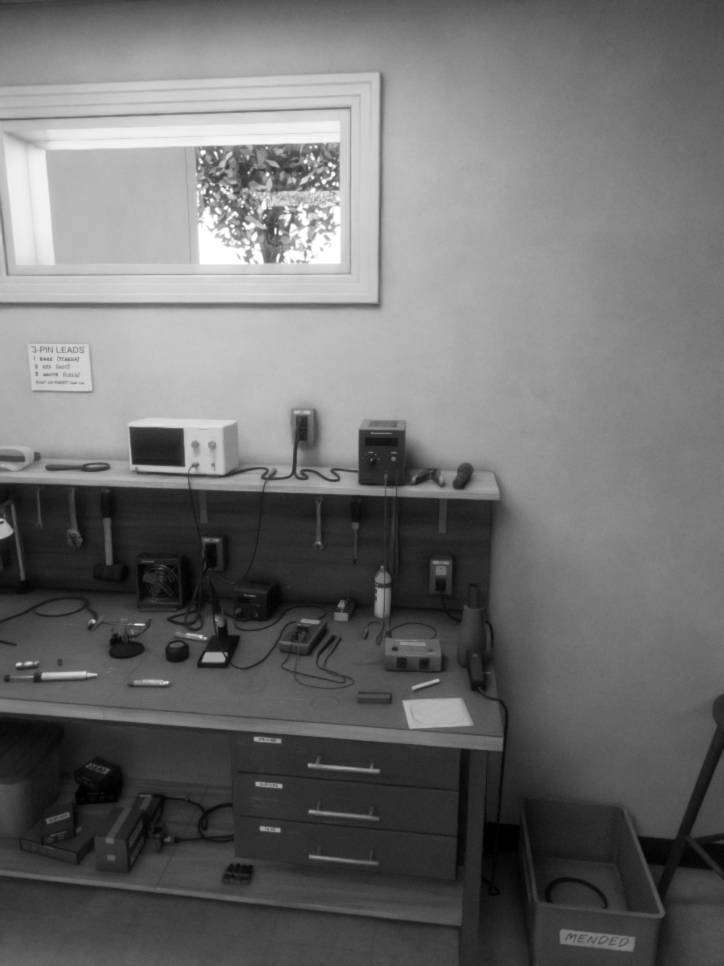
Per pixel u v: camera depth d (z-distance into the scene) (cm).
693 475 201.9
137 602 217.7
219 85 192.8
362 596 220.7
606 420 201.6
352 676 176.2
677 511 204.8
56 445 225.4
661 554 208.2
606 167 187.0
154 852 210.1
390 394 207.9
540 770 229.1
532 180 190.0
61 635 198.6
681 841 205.2
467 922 167.4
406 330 203.2
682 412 198.4
